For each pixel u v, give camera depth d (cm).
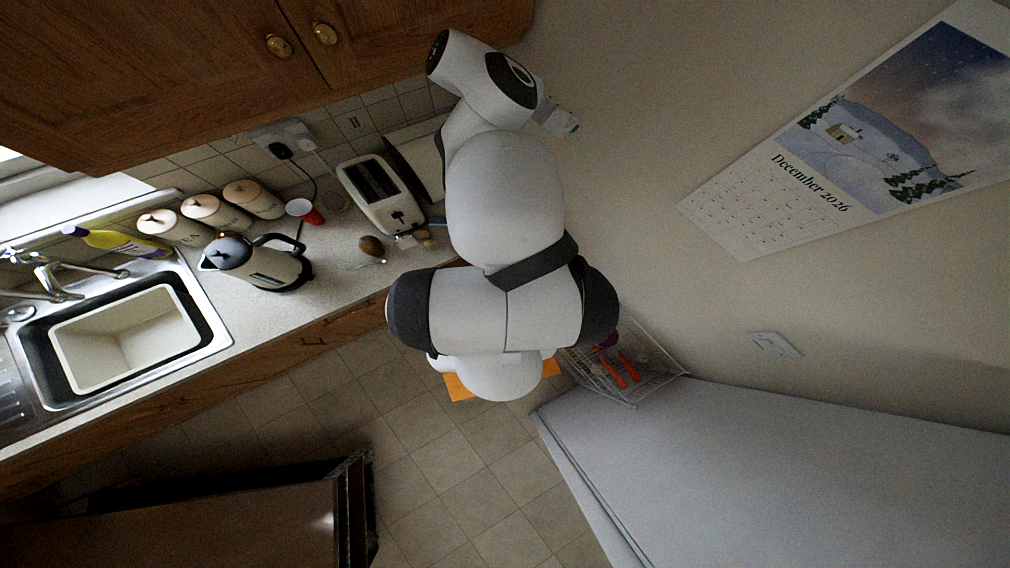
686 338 100.7
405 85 91.6
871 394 59.9
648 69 51.6
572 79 65.8
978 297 38.4
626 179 73.2
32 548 107.5
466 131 42.7
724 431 72.5
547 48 65.5
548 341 25.8
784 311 62.9
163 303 103.2
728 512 52.1
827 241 47.7
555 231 22.5
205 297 92.6
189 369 86.2
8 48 34.4
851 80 34.2
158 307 103.7
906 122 33.1
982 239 34.8
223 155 84.9
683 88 49.3
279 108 56.4
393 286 26.0
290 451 157.9
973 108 29.3
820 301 55.2
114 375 95.3
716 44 42.1
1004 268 35.0
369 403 166.8
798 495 48.9
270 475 140.7
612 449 89.3
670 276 85.1
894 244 41.4
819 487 48.5
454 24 55.6
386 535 148.0
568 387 173.6
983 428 48.1
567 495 156.4
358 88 60.0
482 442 162.8
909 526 38.2
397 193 86.0
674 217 69.3
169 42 40.2
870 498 43.4
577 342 26.5
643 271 94.1
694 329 93.4
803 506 46.9
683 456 71.2
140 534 110.0
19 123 40.4
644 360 116.4
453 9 53.6
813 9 33.3
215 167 86.9
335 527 114.3
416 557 145.7
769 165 46.4
